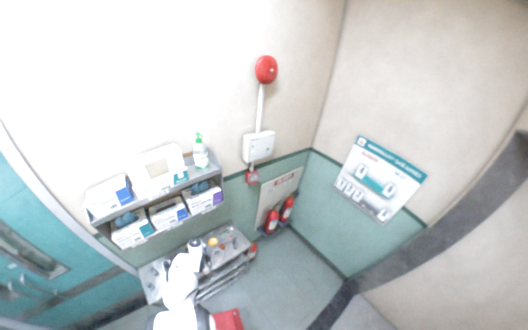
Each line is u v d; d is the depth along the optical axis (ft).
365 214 3.975
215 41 1.408
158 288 2.874
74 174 1.327
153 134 1.797
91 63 0.806
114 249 2.387
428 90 1.498
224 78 1.858
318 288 5.439
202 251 2.539
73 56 0.635
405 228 3.000
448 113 1.367
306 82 2.771
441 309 2.175
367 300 4.871
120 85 1.160
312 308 4.873
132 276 3.510
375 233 3.862
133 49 0.985
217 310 4.774
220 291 5.293
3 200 0.718
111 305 3.574
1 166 0.591
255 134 2.834
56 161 1.080
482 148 1.000
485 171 0.989
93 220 1.512
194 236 3.812
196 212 2.678
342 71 2.744
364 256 4.450
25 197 0.994
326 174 4.645
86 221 1.750
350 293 5.182
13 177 0.773
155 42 1.064
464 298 1.567
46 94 0.652
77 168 1.324
